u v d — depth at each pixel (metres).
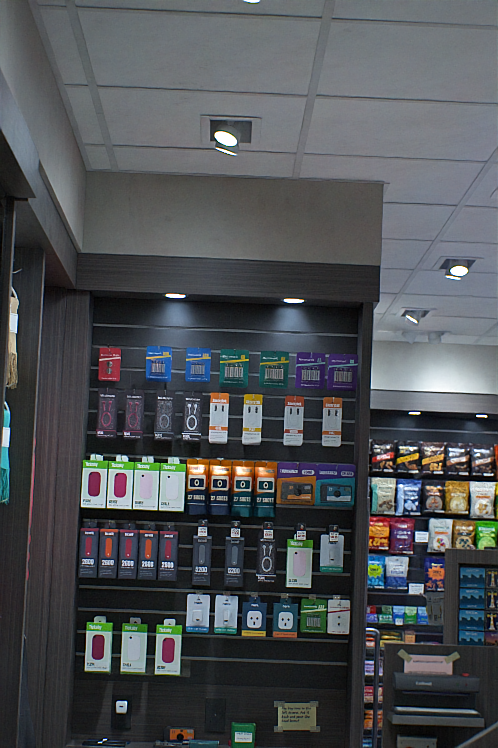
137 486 5.131
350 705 5.036
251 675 5.199
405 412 9.005
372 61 3.958
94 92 4.300
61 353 5.140
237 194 5.189
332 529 5.082
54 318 5.153
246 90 4.241
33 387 4.467
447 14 3.594
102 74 4.149
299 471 5.168
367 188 5.203
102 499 5.123
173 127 4.640
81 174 5.025
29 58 3.674
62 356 5.139
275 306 5.355
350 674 5.084
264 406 5.312
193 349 5.199
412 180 5.168
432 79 4.083
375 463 8.967
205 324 5.342
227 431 5.298
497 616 3.701
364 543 5.086
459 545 8.915
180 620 5.216
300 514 5.269
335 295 5.157
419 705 3.444
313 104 4.333
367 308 5.183
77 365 5.136
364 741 8.830
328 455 5.296
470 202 5.443
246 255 5.165
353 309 5.361
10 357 4.402
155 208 5.177
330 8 3.575
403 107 4.341
